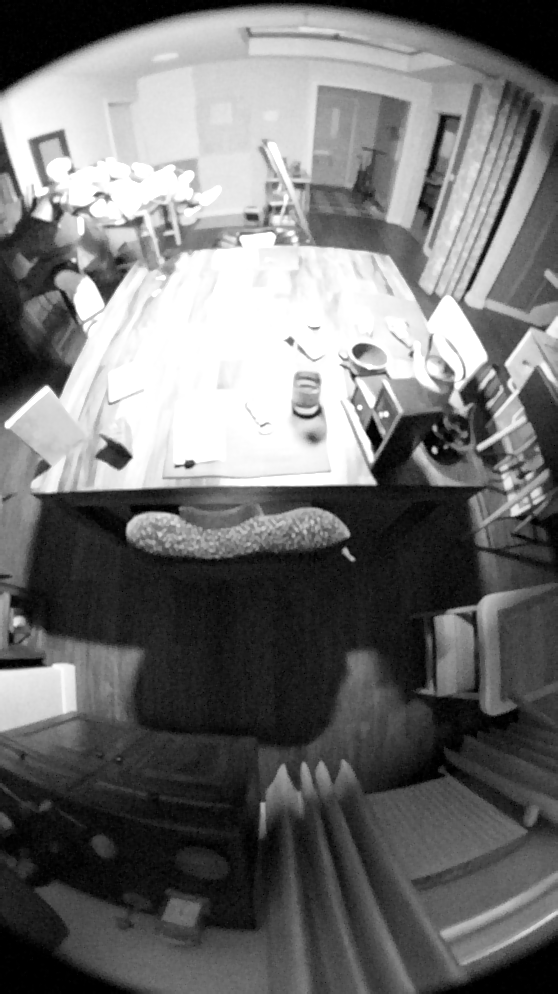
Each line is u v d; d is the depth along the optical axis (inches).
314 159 133.41
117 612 52.81
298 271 44.00
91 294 38.01
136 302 40.82
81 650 49.59
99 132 36.68
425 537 59.68
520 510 58.32
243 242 50.24
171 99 43.63
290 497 33.32
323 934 8.47
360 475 30.43
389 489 31.21
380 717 47.66
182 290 41.64
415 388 24.20
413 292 91.35
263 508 41.14
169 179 23.31
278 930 8.63
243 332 37.39
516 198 44.72
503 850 15.07
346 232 110.76
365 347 33.81
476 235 64.72
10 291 48.49
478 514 61.76
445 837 21.53
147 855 14.00
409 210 109.77
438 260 76.30
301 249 47.71
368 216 124.67
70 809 14.87
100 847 12.39
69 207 17.92
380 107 78.27
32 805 13.27
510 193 59.43
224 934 9.30
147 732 39.72
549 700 37.22
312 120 65.29
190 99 46.27
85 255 68.11
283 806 29.36
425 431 25.08
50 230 22.84
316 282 42.71
